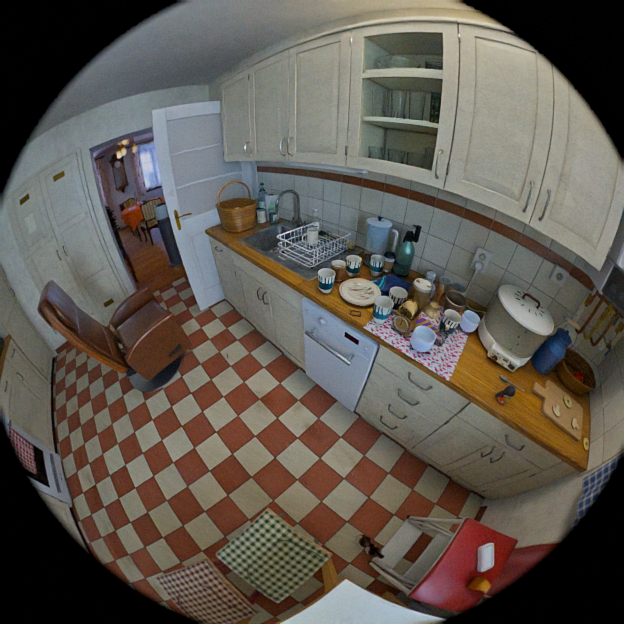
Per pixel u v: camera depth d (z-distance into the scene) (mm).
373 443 1291
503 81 272
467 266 992
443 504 911
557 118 217
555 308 693
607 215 233
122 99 961
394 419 1105
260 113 1002
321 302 1016
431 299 1041
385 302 896
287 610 402
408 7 308
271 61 722
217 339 1937
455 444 839
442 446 916
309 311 1125
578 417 438
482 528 415
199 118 1207
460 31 216
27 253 837
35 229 844
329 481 1103
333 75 627
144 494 836
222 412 1418
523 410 557
